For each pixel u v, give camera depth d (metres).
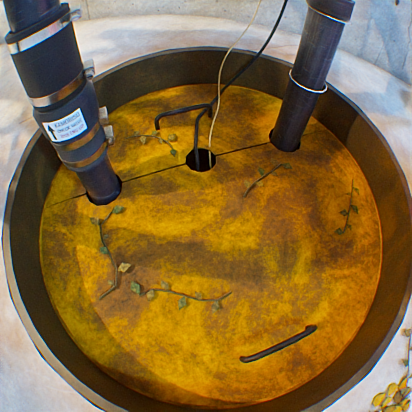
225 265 0.394
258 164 0.480
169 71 0.537
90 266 0.385
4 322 0.241
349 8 0.210
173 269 0.390
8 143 0.379
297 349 0.333
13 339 0.233
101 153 0.339
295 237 0.417
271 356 0.329
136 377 0.310
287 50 0.524
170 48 0.502
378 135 0.410
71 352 0.287
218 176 0.465
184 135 0.507
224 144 0.499
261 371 0.319
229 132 0.513
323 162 0.490
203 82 0.585
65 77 0.213
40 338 0.241
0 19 0.538
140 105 0.546
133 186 0.452
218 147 0.495
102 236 0.403
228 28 0.564
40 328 0.260
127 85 0.515
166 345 0.337
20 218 0.345
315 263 0.396
